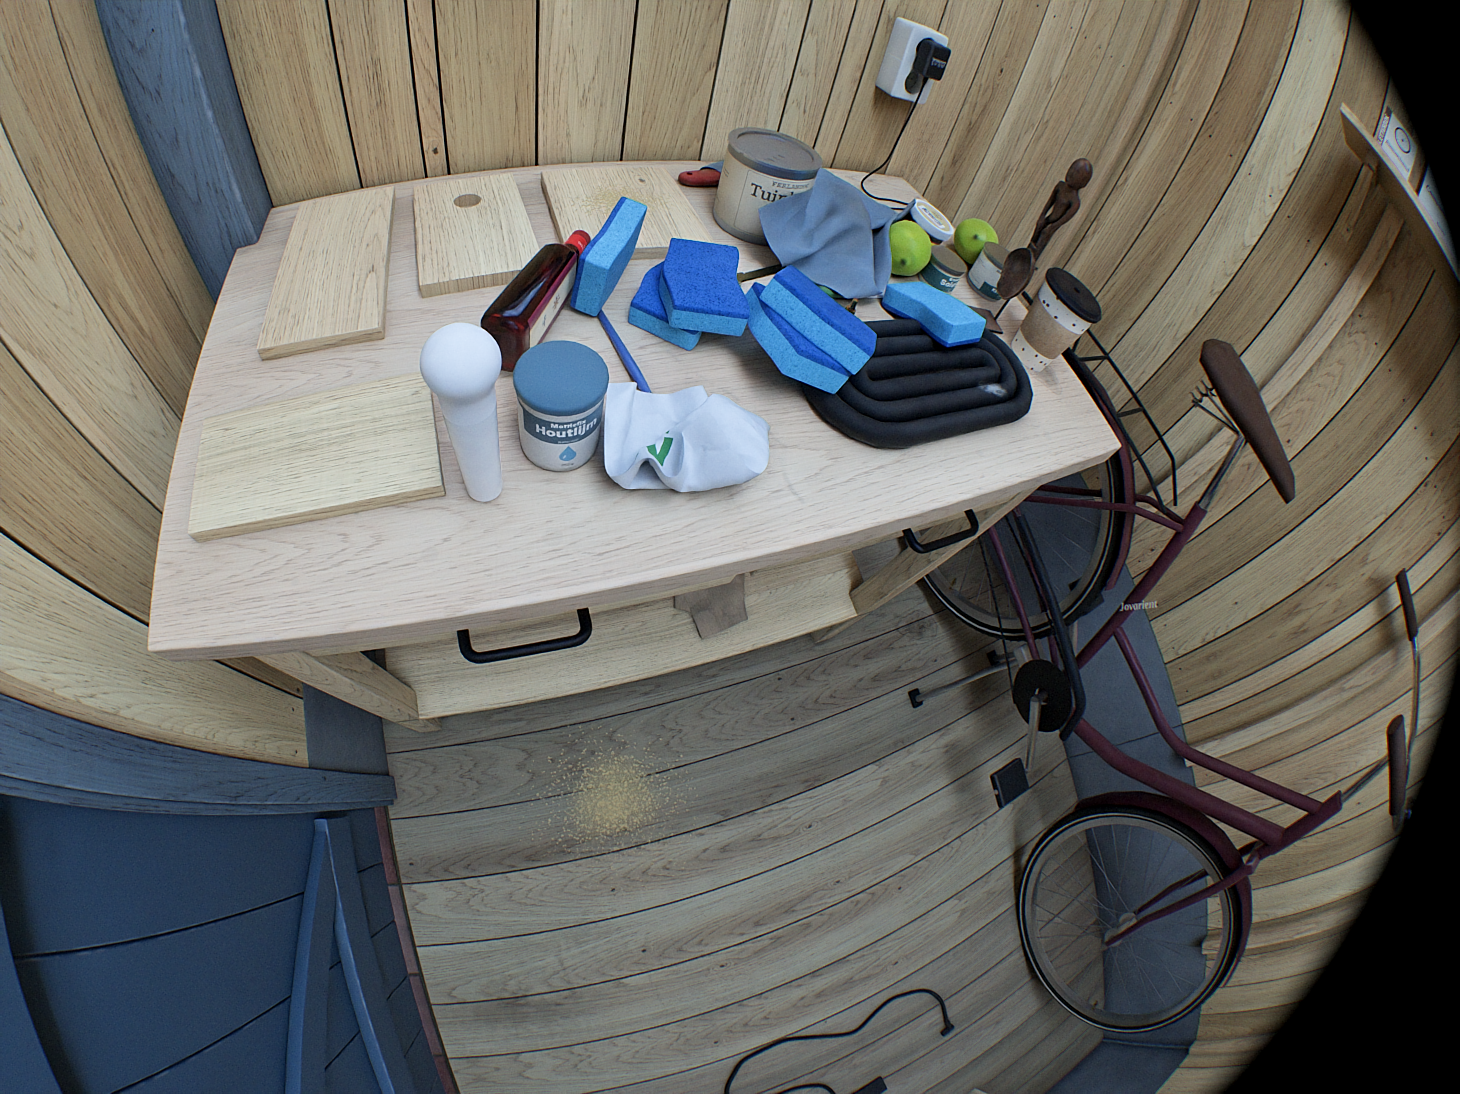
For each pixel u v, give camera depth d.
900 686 1.120
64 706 0.241
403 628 0.337
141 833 0.299
